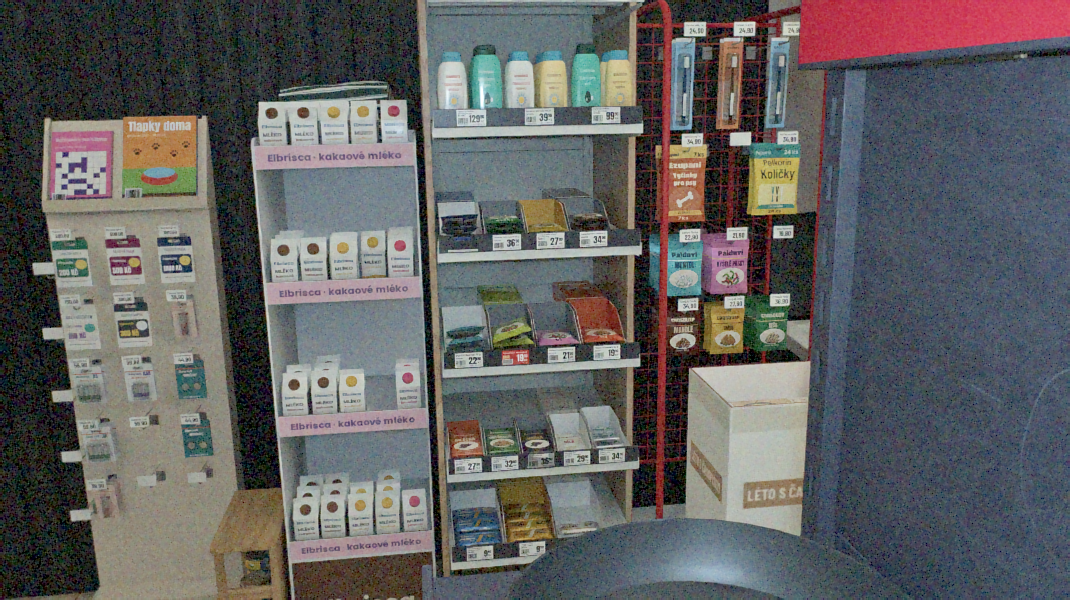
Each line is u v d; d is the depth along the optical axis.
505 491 2.541
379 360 2.823
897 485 0.608
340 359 2.552
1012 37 0.413
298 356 2.783
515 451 2.265
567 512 2.540
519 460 2.250
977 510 0.520
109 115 2.562
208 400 2.681
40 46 2.496
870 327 0.635
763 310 2.340
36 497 2.786
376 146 2.229
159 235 2.424
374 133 2.240
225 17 2.548
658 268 2.364
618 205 2.404
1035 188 0.458
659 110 2.790
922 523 0.579
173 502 2.738
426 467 2.929
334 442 2.864
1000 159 0.485
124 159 2.526
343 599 2.501
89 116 2.555
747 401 2.196
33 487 2.778
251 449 2.852
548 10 2.387
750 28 2.117
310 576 2.470
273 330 2.351
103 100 2.551
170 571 2.788
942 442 0.552
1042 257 0.456
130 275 2.482
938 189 0.544
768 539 0.663
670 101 2.085
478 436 2.361
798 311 2.950
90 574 2.870
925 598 0.580
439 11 2.347
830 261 0.660
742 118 2.834
